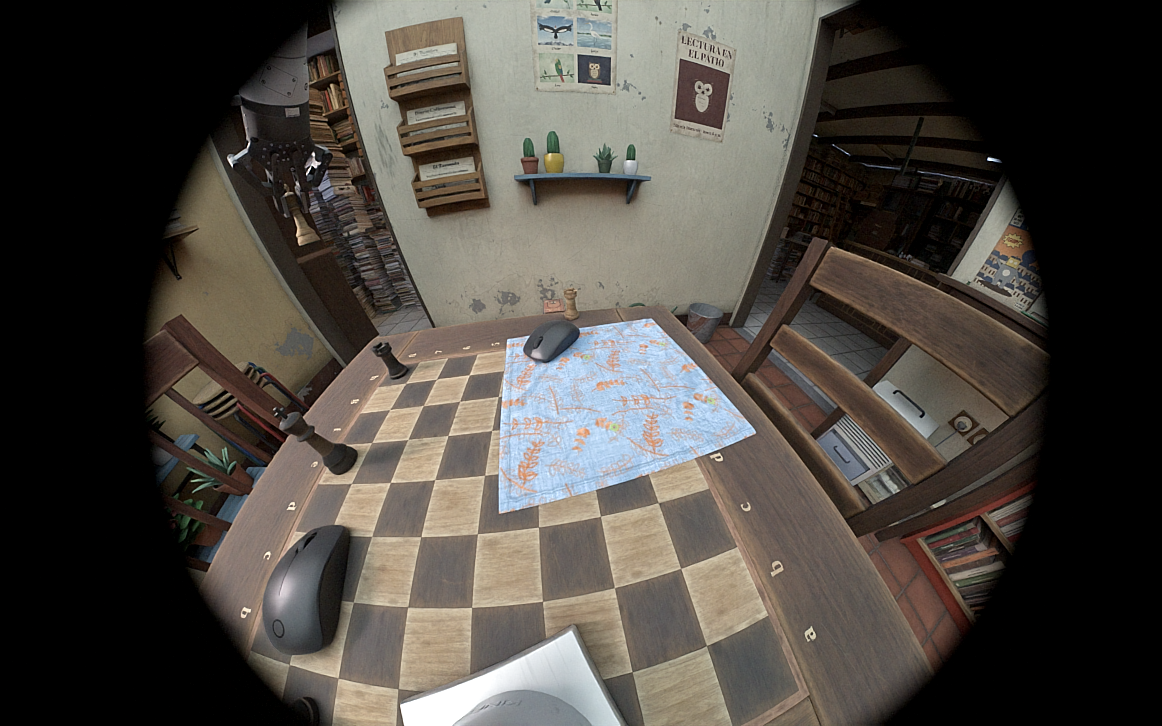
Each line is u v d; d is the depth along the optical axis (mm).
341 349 1367
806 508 155
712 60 679
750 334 1833
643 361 315
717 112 862
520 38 556
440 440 211
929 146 1524
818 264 289
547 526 157
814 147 3253
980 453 99
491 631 102
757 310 2261
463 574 126
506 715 51
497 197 1019
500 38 540
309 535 107
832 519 143
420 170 815
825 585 108
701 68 708
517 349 337
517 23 509
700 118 884
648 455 204
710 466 194
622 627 107
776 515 154
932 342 154
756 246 1465
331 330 1277
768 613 104
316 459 176
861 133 2389
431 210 966
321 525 130
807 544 133
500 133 821
